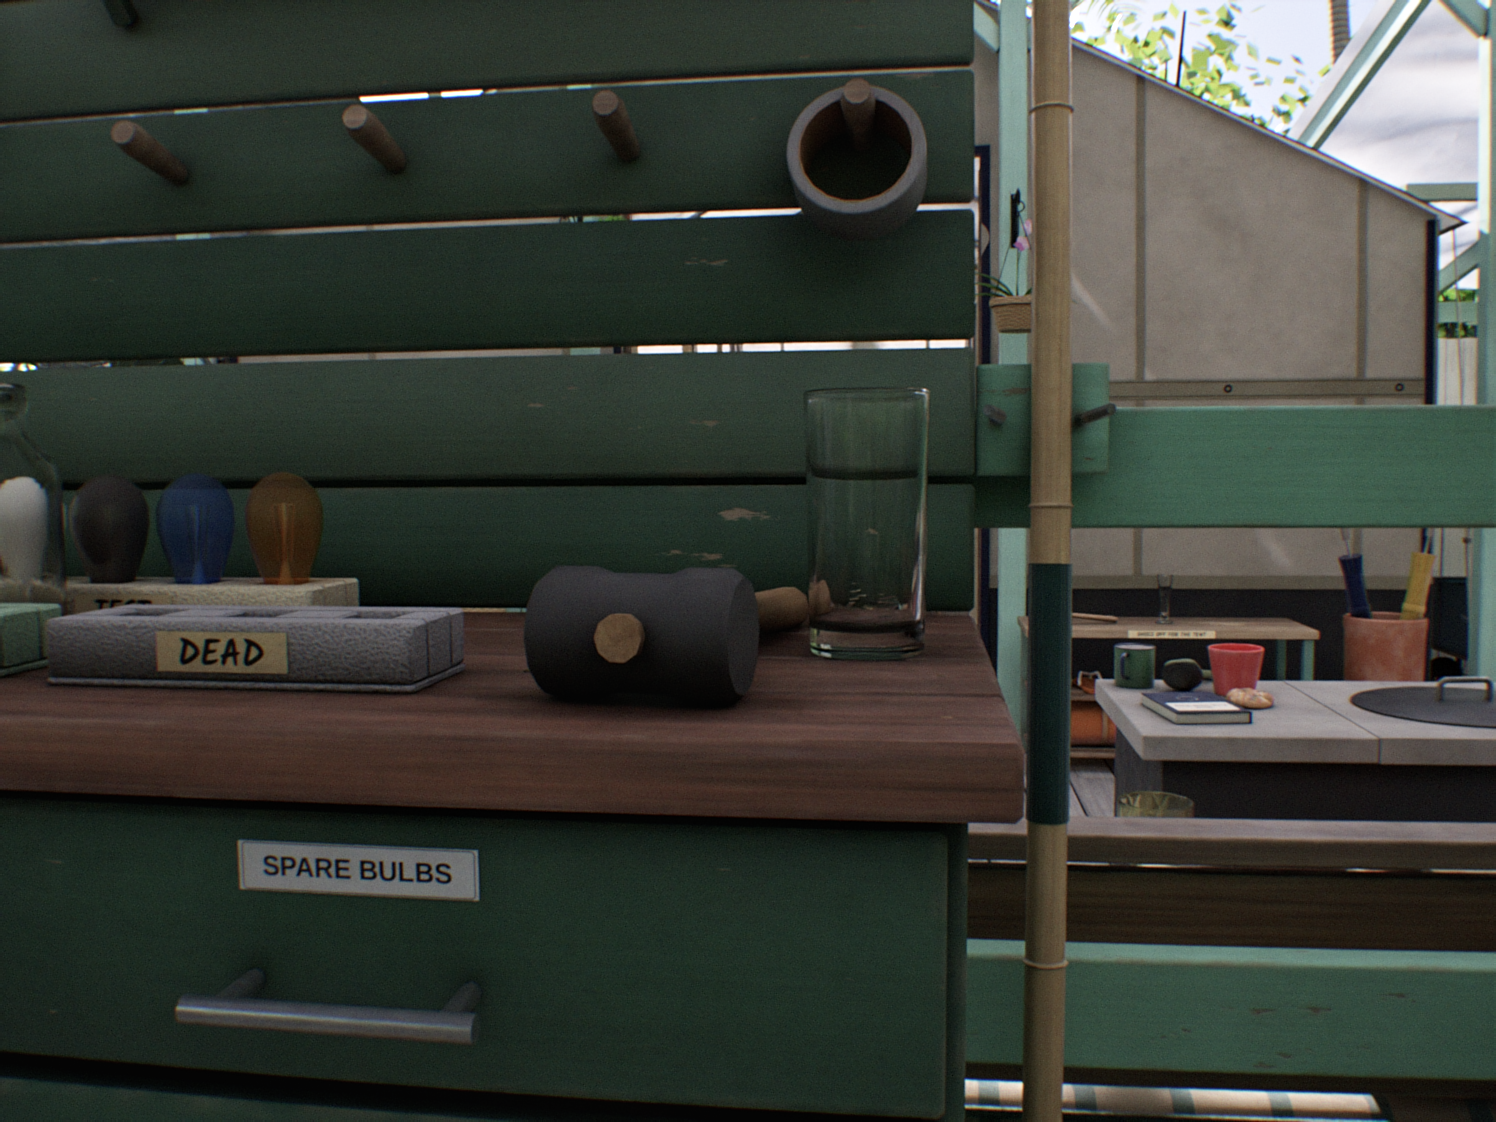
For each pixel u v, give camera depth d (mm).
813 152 884
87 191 972
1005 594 4290
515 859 526
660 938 520
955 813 487
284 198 951
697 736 502
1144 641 4425
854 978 510
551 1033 529
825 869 509
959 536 901
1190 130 4282
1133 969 949
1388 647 3809
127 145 891
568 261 925
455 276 937
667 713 550
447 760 513
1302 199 4256
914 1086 510
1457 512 896
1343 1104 1075
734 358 914
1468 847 984
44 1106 565
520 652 735
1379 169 6318
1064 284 866
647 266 917
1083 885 1041
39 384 988
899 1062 510
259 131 950
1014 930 1051
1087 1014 956
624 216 4702
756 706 565
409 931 535
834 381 905
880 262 895
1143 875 1034
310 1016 501
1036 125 872
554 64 916
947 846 505
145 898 551
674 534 928
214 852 544
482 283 935
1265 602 4361
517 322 933
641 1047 524
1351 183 4222
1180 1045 948
